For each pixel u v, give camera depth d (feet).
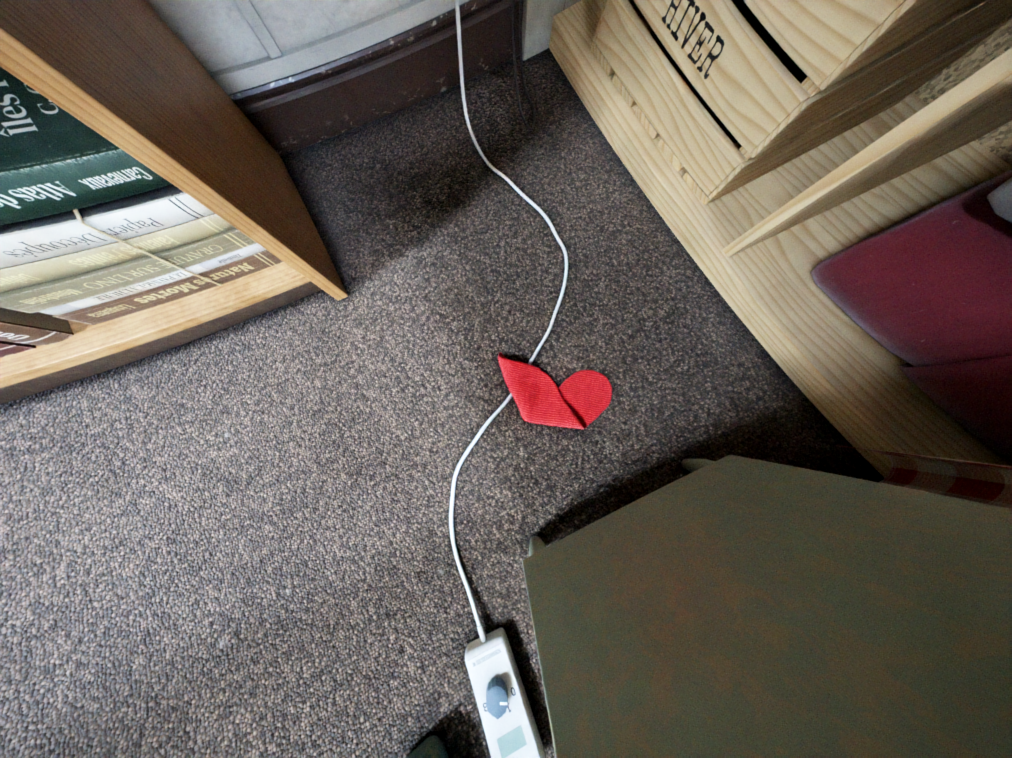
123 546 1.450
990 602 0.538
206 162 0.988
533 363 1.567
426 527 1.417
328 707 1.300
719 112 1.361
